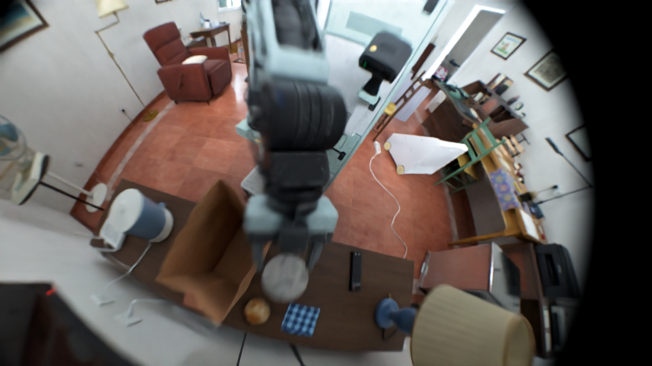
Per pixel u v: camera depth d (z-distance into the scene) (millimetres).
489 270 468
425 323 241
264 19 90
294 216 161
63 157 934
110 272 609
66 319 137
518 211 478
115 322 318
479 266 544
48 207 852
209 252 459
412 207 1282
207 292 295
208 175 1366
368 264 588
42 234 451
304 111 104
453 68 2393
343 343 465
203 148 1490
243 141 1521
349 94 414
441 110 1435
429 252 1058
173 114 1750
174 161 1433
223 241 526
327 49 328
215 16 2022
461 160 1042
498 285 406
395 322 399
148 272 557
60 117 782
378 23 201
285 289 226
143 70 1450
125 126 1592
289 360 468
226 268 580
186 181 1343
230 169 1390
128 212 412
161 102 1906
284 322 506
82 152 1130
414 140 1127
